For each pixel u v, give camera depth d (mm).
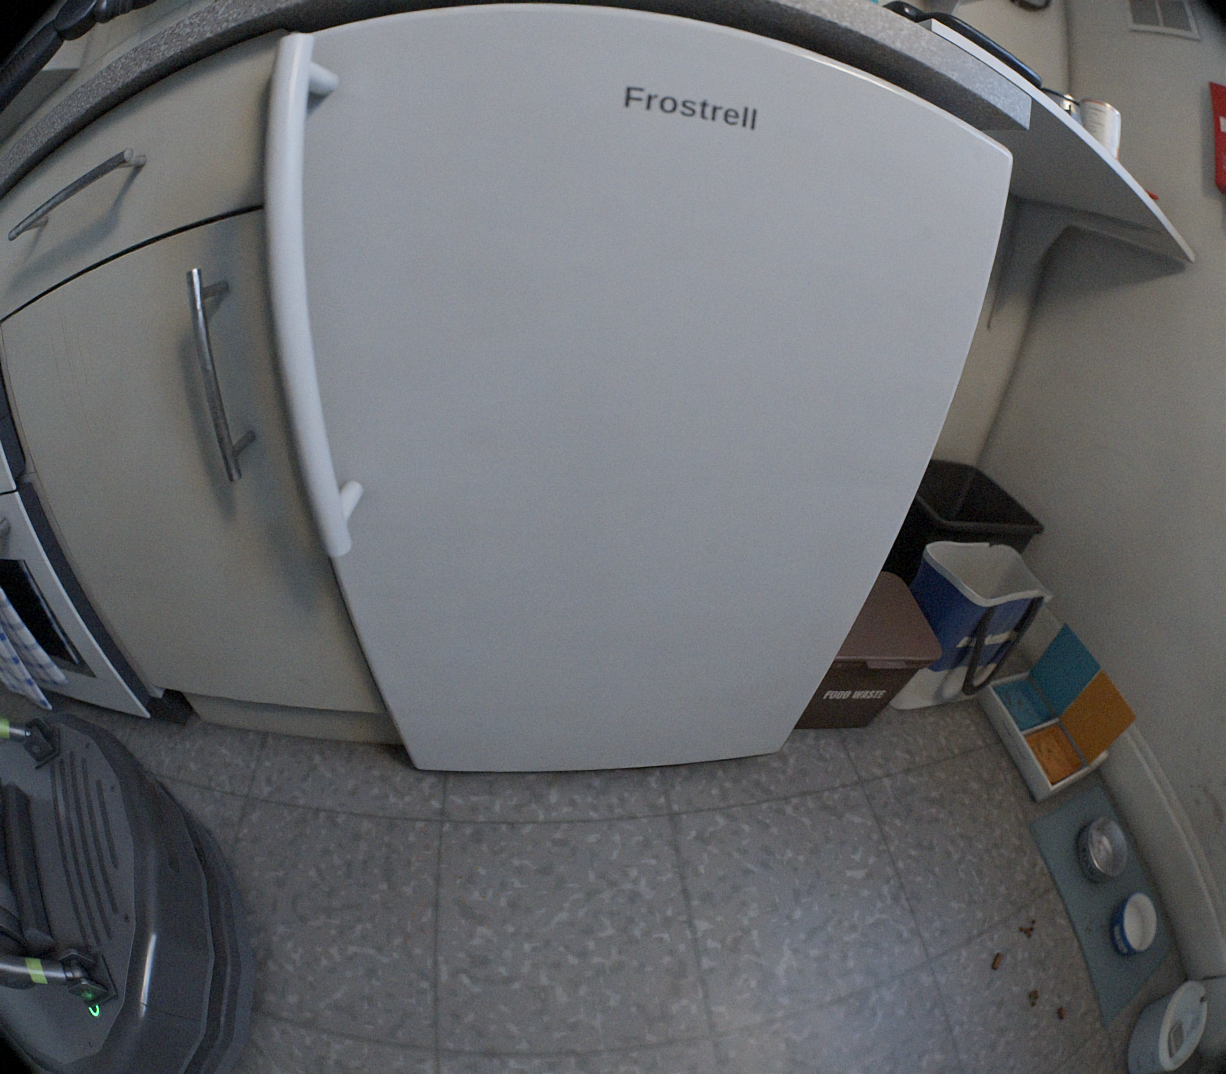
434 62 176
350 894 475
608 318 298
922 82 213
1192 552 511
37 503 289
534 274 274
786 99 212
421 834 571
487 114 205
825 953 475
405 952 432
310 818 546
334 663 494
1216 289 341
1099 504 756
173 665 469
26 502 268
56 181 112
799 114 219
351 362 286
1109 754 659
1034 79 298
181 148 165
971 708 831
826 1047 362
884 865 579
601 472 368
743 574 451
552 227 257
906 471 402
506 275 271
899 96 204
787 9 169
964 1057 300
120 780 295
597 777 686
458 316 282
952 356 335
